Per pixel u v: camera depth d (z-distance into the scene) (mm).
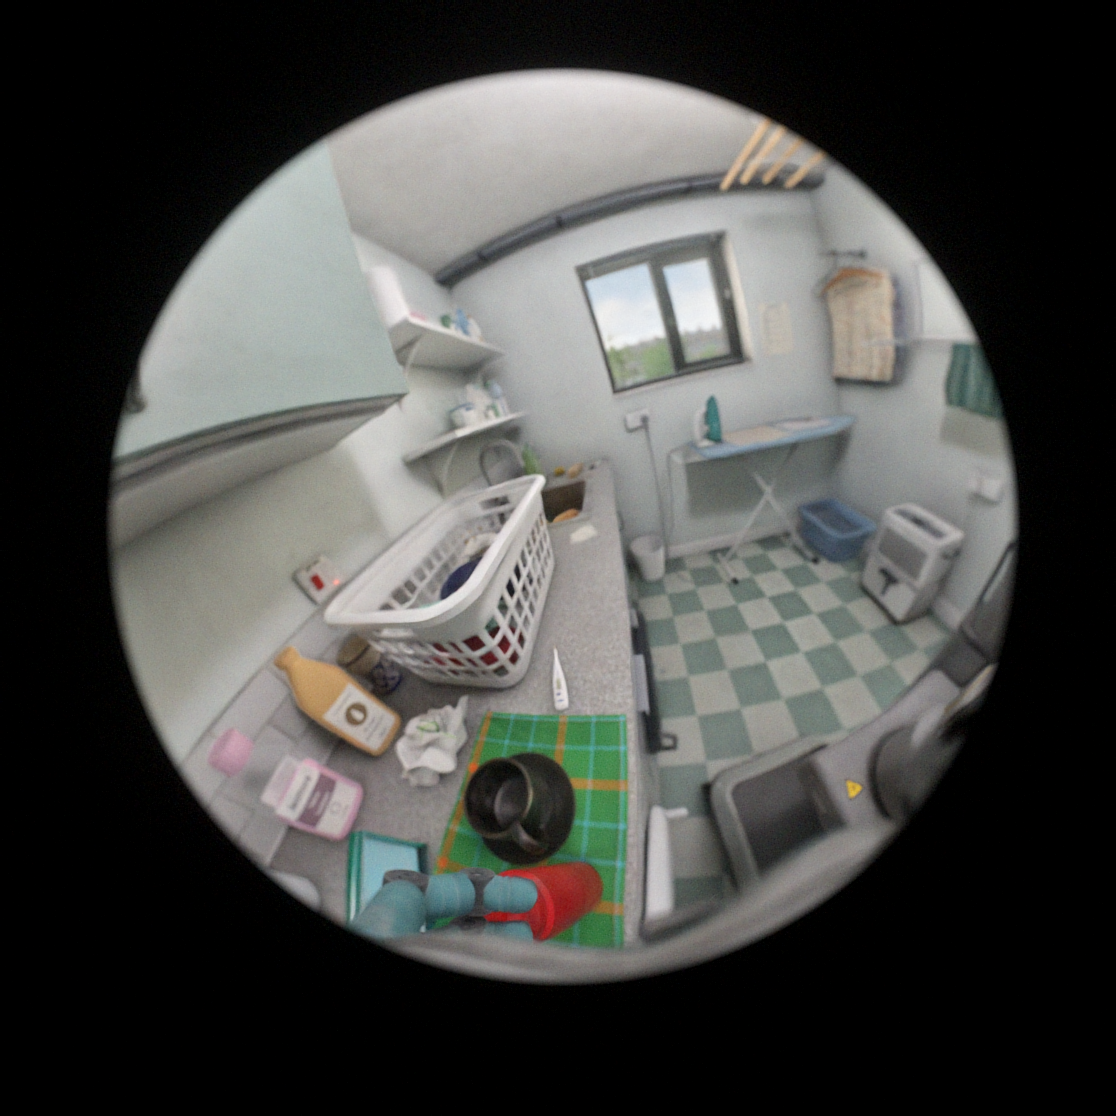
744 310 1046
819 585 1163
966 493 466
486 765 235
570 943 94
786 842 319
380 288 515
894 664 634
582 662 414
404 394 415
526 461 1382
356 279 296
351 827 211
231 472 242
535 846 145
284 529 388
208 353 117
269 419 200
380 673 435
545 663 435
